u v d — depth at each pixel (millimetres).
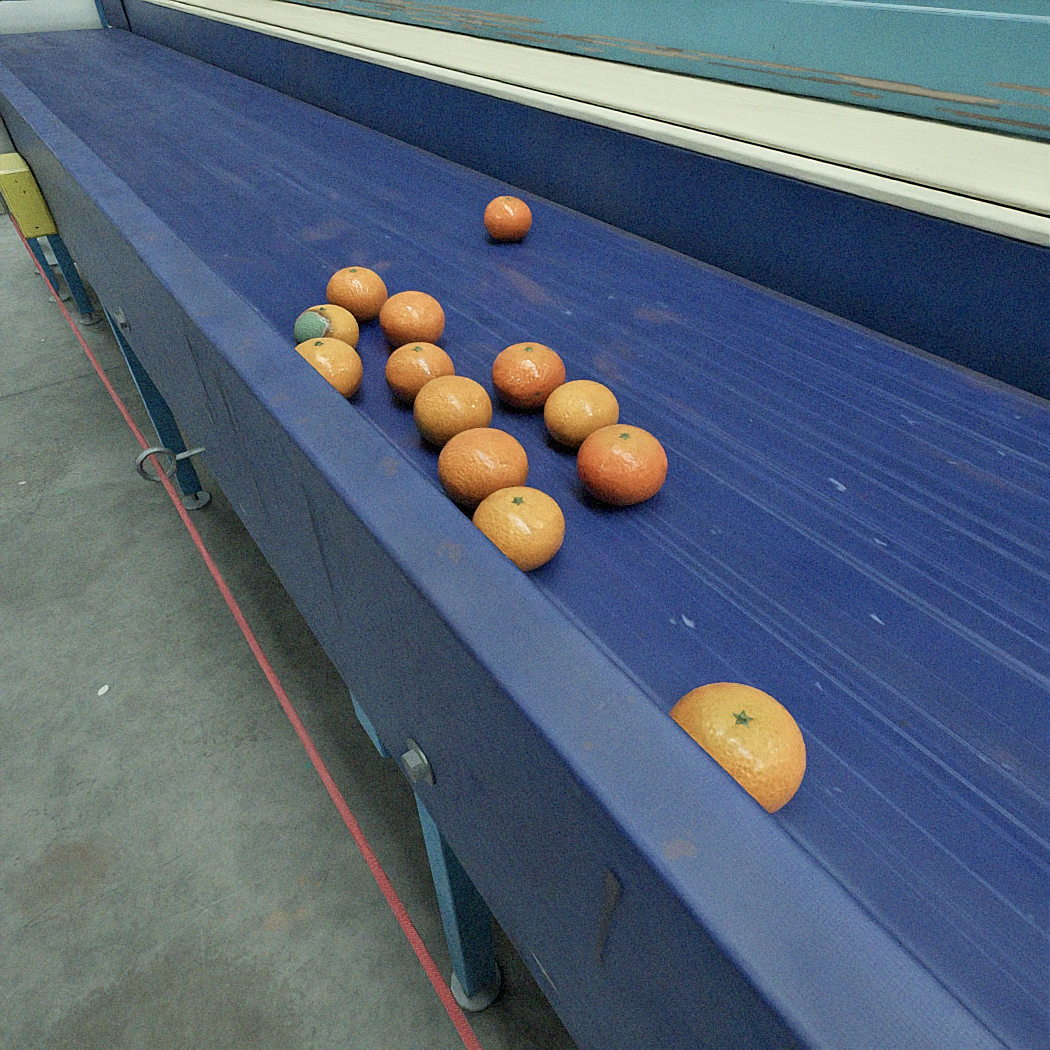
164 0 2037
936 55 745
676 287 722
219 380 442
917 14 744
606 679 213
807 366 593
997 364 578
